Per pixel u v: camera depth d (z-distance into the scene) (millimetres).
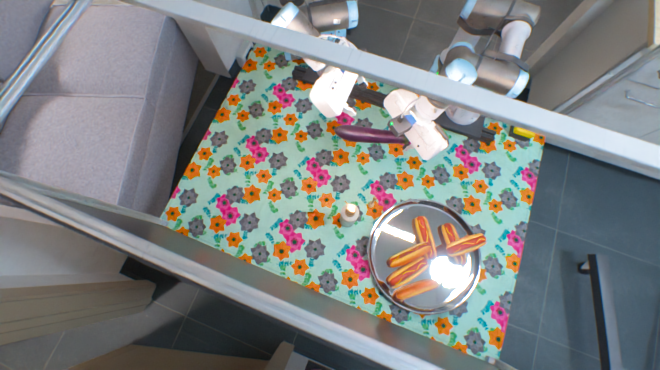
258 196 1089
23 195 447
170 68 1732
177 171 1899
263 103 1196
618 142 426
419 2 2237
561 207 1775
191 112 2016
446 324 954
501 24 734
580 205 1776
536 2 2214
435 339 943
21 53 1474
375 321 804
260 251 1033
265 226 1057
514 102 448
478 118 1105
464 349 933
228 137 1158
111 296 1357
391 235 1037
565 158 1862
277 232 1050
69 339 1635
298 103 1192
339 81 692
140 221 882
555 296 1638
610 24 1320
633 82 1223
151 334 1633
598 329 1494
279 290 654
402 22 2187
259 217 1067
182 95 1887
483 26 774
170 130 1770
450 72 612
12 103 507
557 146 1885
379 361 369
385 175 1099
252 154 1135
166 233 853
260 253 1032
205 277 407
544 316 1611
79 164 1371
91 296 1236
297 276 1007
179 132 1876
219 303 1671
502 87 662
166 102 1711
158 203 1686
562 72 1579
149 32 1602
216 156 1137
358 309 948
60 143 1399
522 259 1697
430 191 1078
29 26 1506
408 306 964
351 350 374
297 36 491
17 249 1080
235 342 1613
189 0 520
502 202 1061
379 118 1165
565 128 434
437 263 1007
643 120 1377
